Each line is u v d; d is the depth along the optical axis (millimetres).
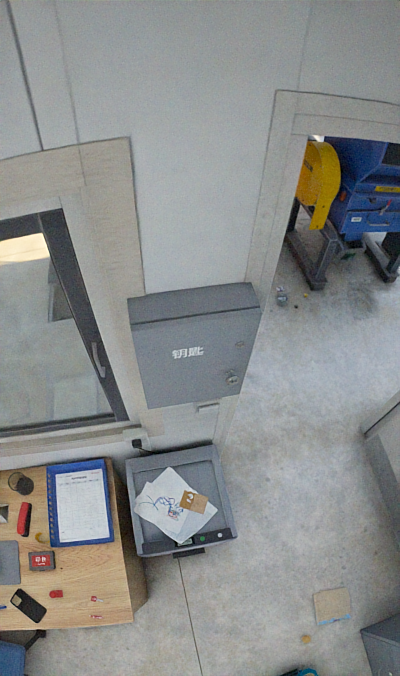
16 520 1320
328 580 1803
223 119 442
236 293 715
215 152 485
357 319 2934
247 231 628
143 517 1342
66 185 474
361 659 1518
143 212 553
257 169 521
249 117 444
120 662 1534
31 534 1292
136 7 295
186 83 389
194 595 1774
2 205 474
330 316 2944
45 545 1272
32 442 1263
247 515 2046
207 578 1831
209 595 1774
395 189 2402
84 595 1169
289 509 2063
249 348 789
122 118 415
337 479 2165
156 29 321
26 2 266
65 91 365
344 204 2538
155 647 1594
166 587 1797
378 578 1786
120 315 743
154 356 742
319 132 467
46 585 1179
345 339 2808
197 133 455
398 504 1899
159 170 495
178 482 1434
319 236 3573
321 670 1500
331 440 2321
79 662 1518
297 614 1697
